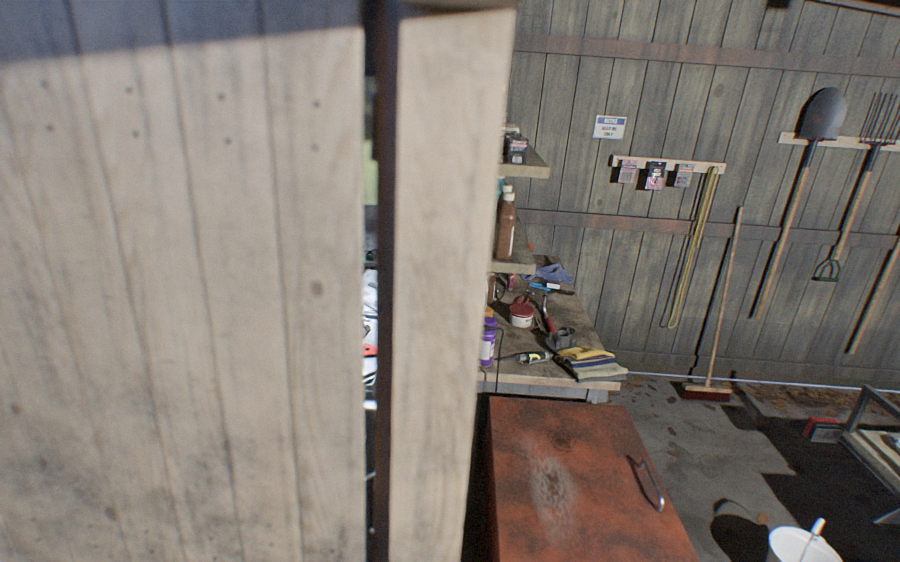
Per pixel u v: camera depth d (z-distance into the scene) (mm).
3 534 1058
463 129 659
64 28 655
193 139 701
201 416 896
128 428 919
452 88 639
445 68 630
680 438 2964
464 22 609
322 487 944
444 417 845
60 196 748
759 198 3065
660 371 3573
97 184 737
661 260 3243
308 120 681
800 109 2857
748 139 2931
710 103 2859
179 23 644
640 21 2708
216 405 884
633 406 3229
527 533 1264
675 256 3229
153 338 837
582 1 2679
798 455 2892
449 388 821
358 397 857
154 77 672
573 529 1285
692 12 2683
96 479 976
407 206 702
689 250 3210
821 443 3006
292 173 711
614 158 2942
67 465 966
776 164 2982
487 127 657
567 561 1198
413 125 659
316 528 988
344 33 635
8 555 1084
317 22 633
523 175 1586
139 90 680
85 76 678
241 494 965
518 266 1709
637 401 3283
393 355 866
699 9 2676
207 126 693
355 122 678
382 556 1064
